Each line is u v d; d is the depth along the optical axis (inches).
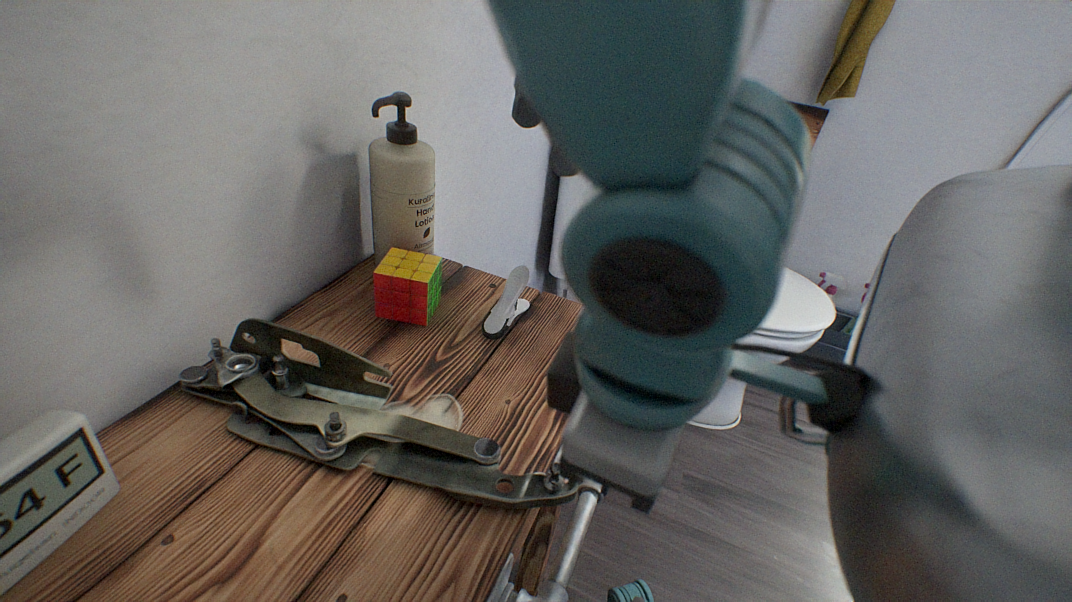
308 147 21.09
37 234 14.00
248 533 14.92
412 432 17.25
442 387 20.24
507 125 37.96
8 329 14.20
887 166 68.66
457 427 18.76
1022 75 61.07
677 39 4.51
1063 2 58.28
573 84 5.19
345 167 23.42
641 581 36.83
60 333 15.17
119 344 16.70
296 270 22.66
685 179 5.52
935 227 13.20
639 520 51.83
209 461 16.51
